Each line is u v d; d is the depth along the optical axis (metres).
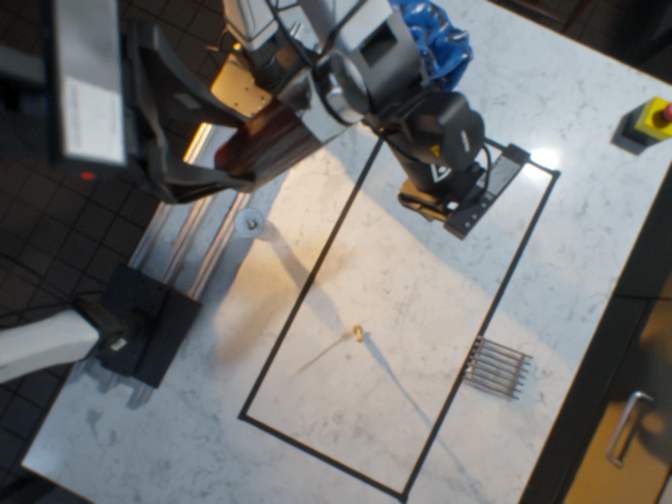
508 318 0.637
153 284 0.606
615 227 0.646
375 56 0.287
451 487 0.619
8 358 0.353
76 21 0.144
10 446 1.348
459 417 0.626
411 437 0.624
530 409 0.627
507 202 0.650
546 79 0.664
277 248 0.646
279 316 0.638
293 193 0.652
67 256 1.393
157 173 0.199
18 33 1.451
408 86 0.337
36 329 0.399
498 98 0.662
